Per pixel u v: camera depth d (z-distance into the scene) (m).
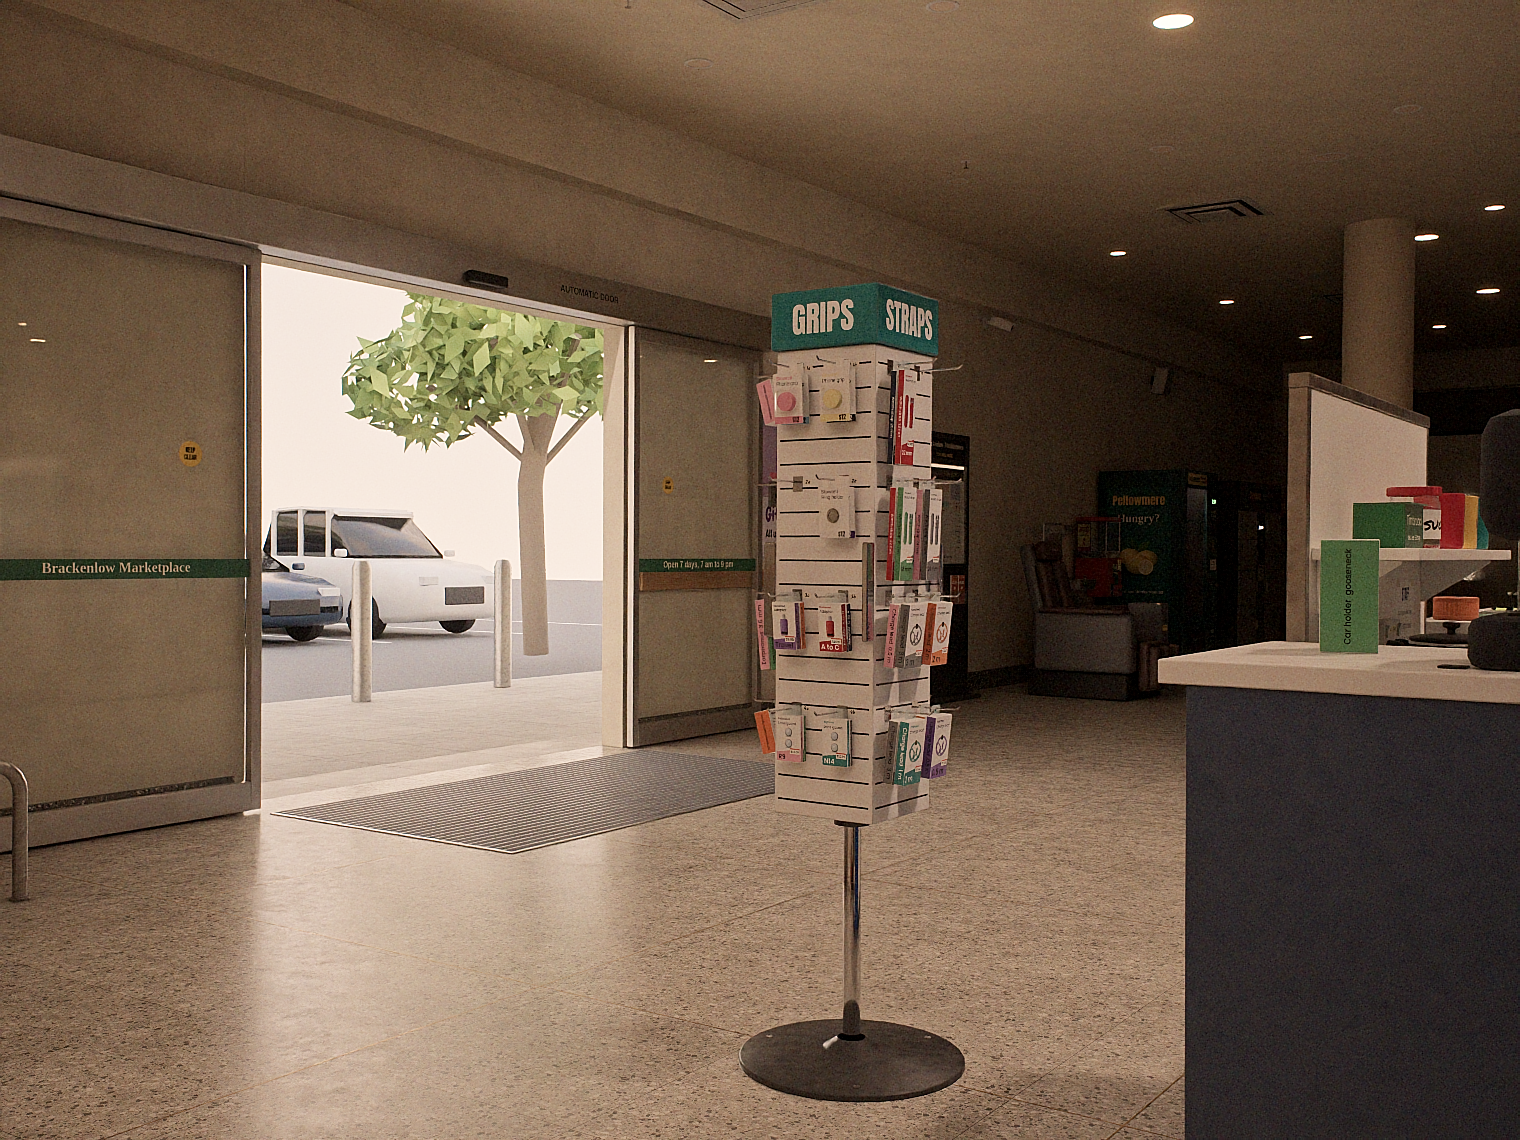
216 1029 3.325
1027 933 4.185
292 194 6.260
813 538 3.039
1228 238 10.859
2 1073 3.055
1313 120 7.920
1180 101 7.586
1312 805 1.721
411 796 6.420
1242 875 1.767
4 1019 3.401
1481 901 1.620
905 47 6.786
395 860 5.120
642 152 7.932
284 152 6.226
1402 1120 1.669
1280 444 18.065
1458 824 1.633
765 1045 3.173
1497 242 11.006
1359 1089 1.695
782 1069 3.027
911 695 3.088
